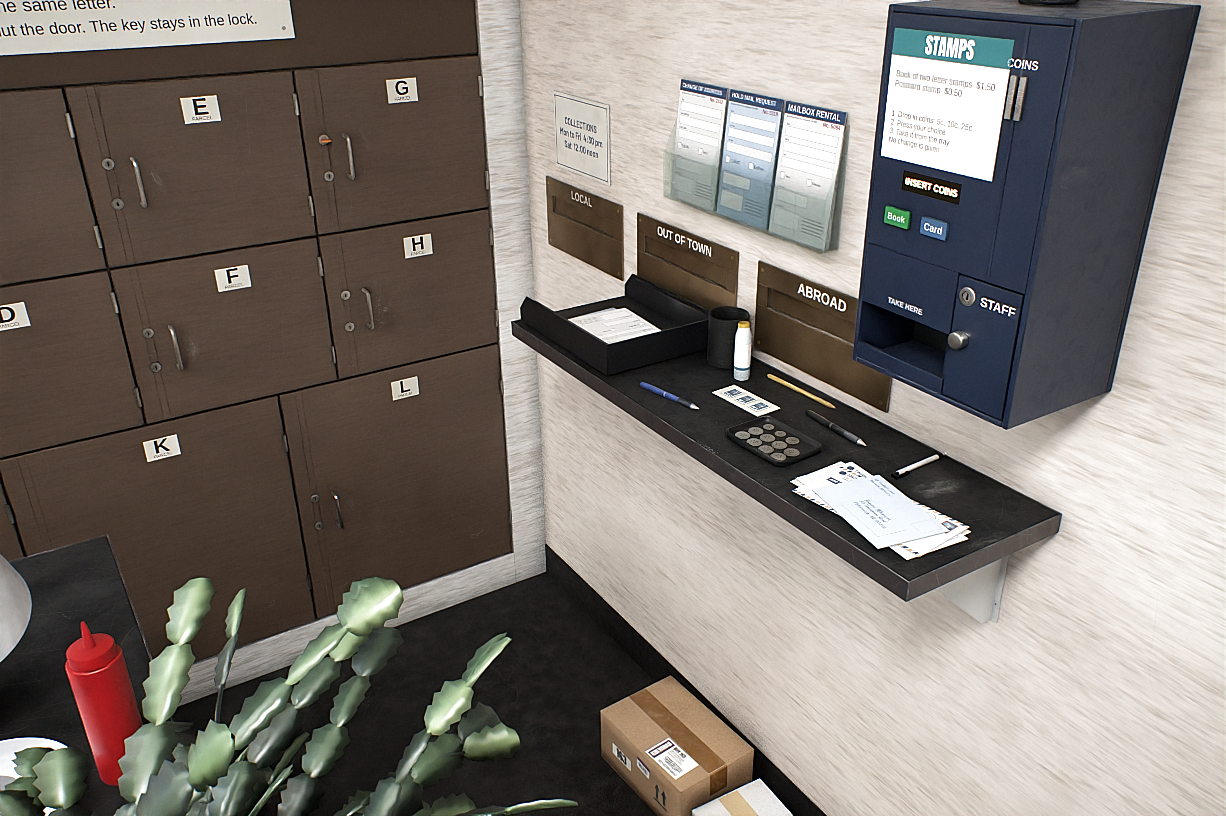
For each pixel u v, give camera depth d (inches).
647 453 94.31
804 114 65.80
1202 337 47.83
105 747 45.29
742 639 88.22
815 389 71.76
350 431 101.05
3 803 28.02
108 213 82.51
